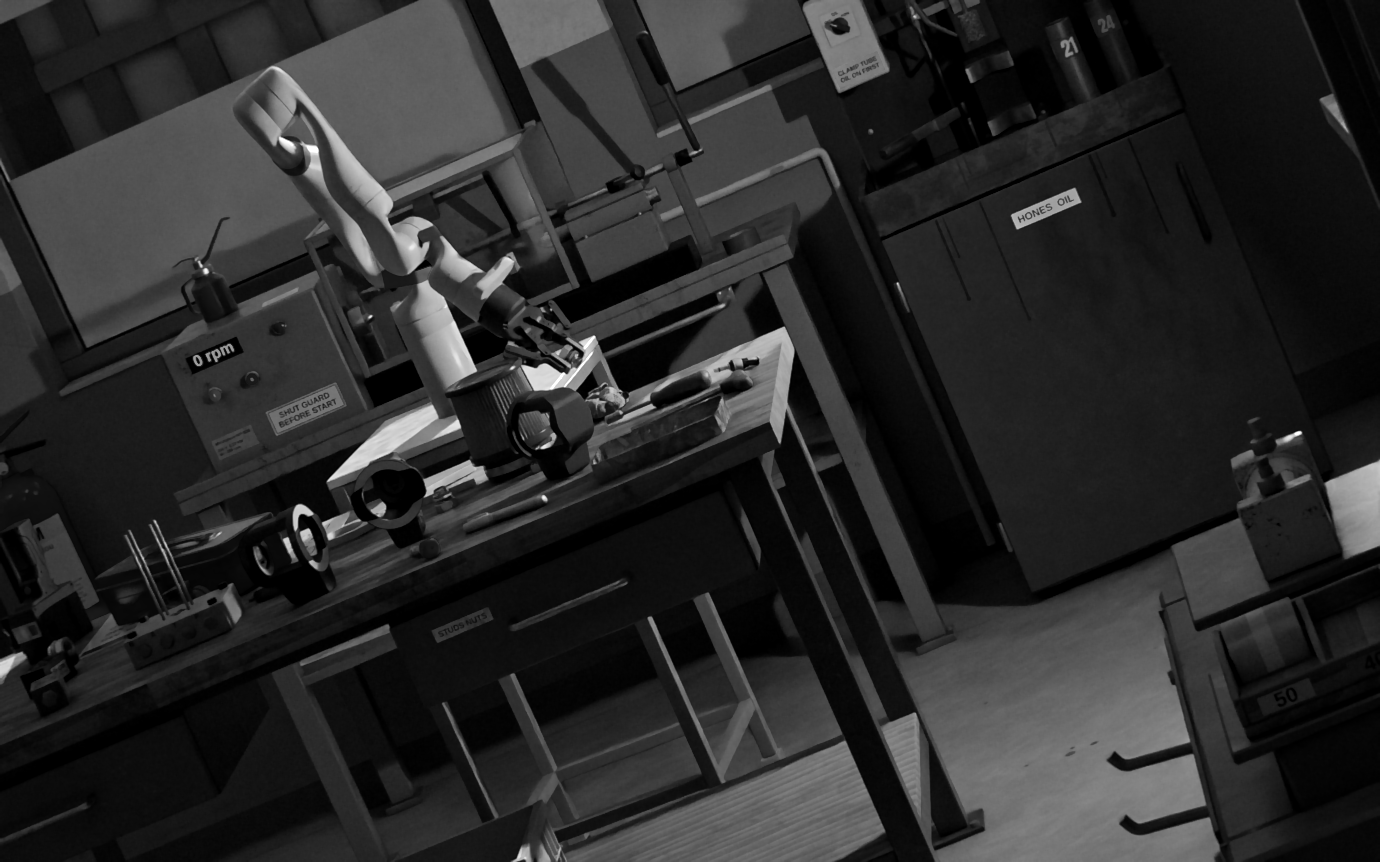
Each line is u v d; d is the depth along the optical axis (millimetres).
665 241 7593
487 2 8033
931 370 8040
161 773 5760
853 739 5706
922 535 7998
